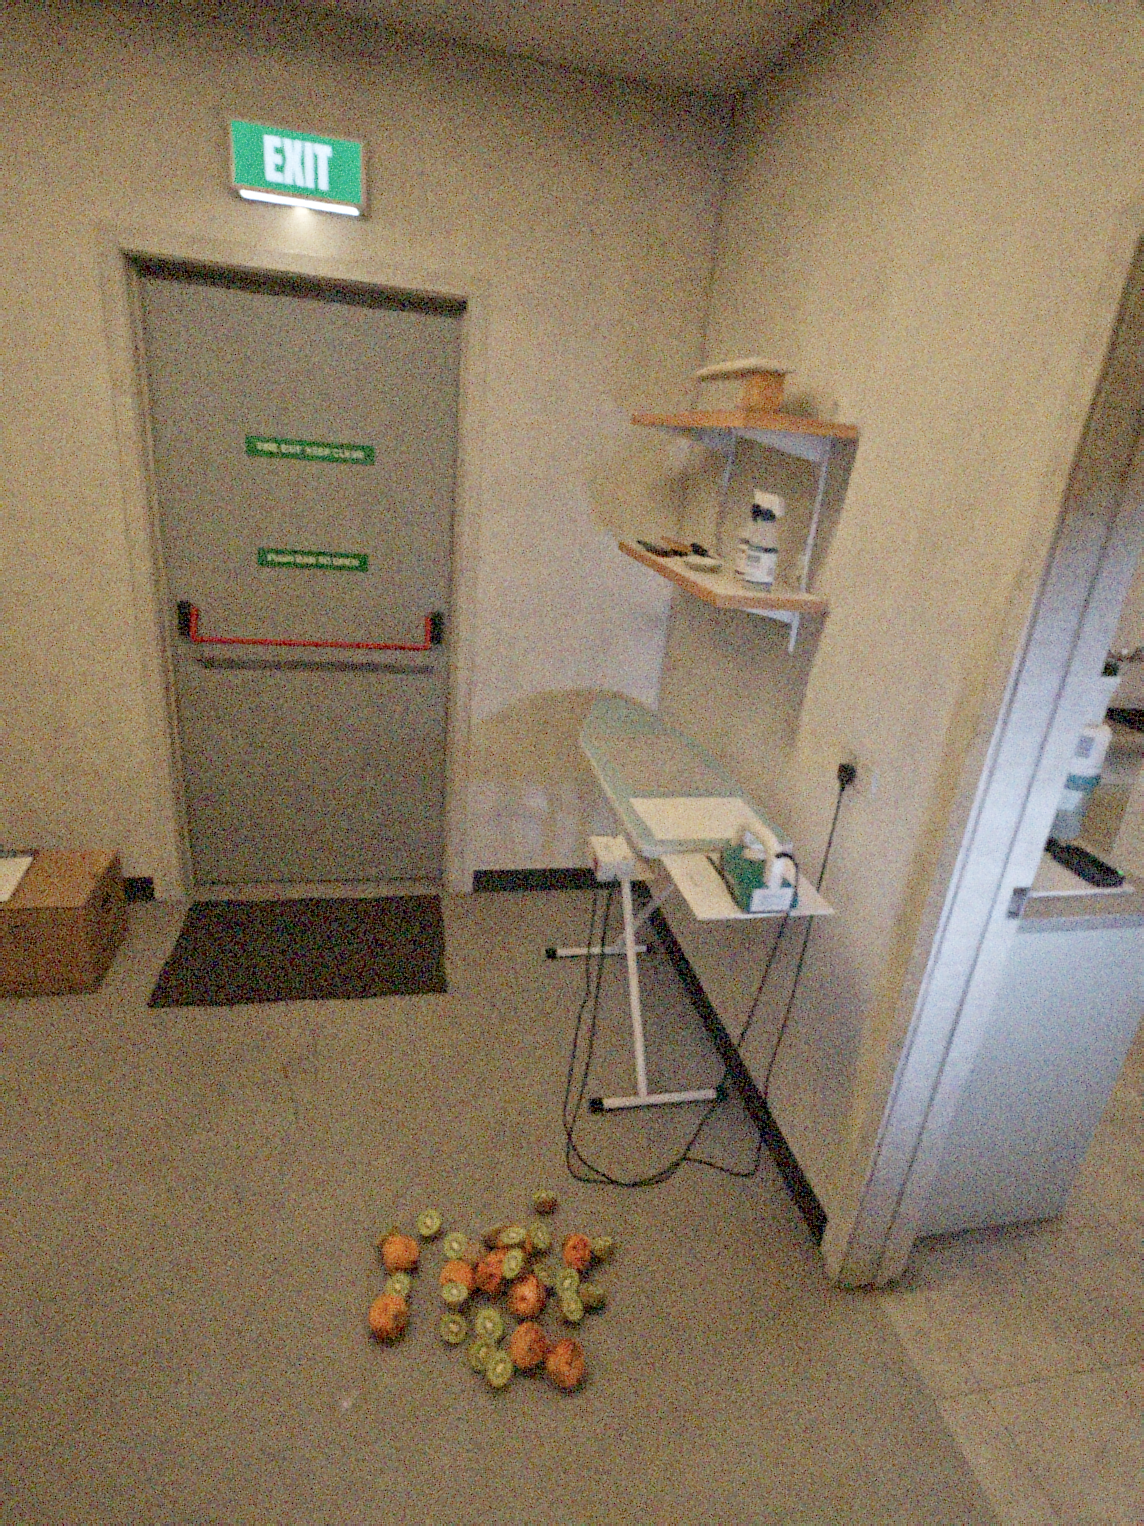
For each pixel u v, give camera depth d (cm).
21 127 215.1
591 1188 203.1
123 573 258.9
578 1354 159.3
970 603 144.6
